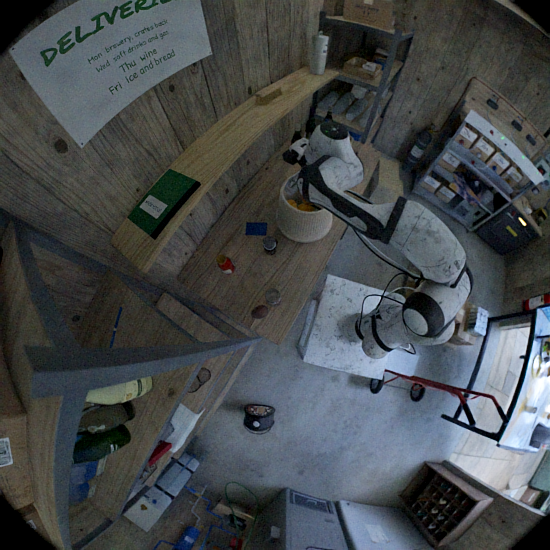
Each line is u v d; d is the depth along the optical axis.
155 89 0.358
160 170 0.570
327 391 1.570
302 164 0.560
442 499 0.709
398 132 1.898
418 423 1.423
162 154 0.538
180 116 0.499
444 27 0.498
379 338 0.609
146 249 0.505
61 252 0.351
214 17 0.280
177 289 1.042
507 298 1.646
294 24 0.508
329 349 0.982
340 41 0.871
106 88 0.239
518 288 1.495
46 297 0.157
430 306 0.336
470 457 1.181
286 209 0.809
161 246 0.519
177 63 0.343
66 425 0.105
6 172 0.125
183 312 0.878
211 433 1.459
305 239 0.952
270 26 0.446
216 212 1.032
